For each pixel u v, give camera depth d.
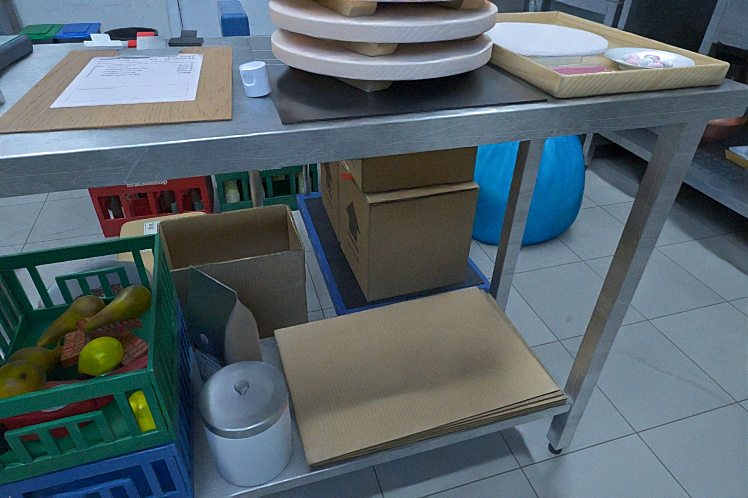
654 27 2.189
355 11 0.551
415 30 0.538
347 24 0.535
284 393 0.853
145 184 1.803
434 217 1.264
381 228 1.228
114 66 0.656
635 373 1.387
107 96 0.557
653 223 0.794
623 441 1.209
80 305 0.926
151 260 1.435
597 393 1.327
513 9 3.582
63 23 2.834
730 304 1.642
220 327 0.915
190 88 0.587
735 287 1.717
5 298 0.885
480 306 1.246
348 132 0.515
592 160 2.562
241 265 1.122
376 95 0.583
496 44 0.705
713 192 1.800
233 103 0.558
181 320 1.065
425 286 1.394
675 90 0.636
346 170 1.334
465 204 1.274
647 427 1.243
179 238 1.282
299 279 1.197
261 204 1.563
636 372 1.390
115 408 0.811
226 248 1.343
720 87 0.652
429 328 1.176
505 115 0.561
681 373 1.391
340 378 1.046
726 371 1.401
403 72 0.559
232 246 1.346
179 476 0.815
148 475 0.791
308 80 0.626
